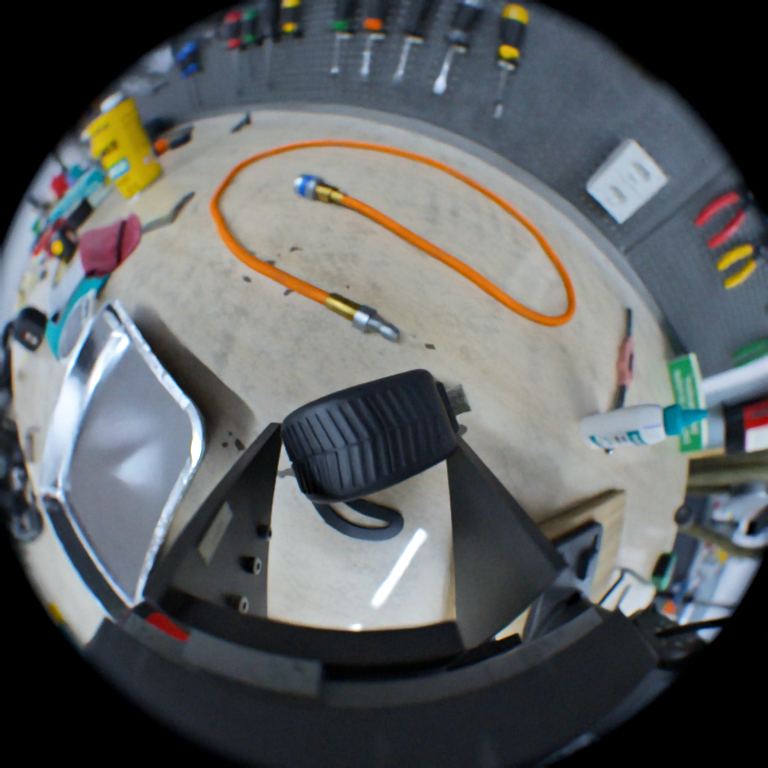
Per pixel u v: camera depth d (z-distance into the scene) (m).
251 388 0.125
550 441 0.152
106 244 0.097
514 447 0.145
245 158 0.181
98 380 0.094
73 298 0.081
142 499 0.088
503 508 0.053
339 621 0.097
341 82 0.176
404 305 0.155
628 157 0.091
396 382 0.078
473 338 0.159
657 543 0.157
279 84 0.172
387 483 0.068
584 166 0.168
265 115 0.241
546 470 0.146
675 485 0.193
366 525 0.118
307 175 0.150
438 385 0.092
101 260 0.094
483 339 0.161
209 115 0.225
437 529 0.124
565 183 0.227
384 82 0.177
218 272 0.138
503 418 0.149
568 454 0.153
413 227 0.178
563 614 0.085
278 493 0.114
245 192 0.163
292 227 0.158
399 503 0.125
